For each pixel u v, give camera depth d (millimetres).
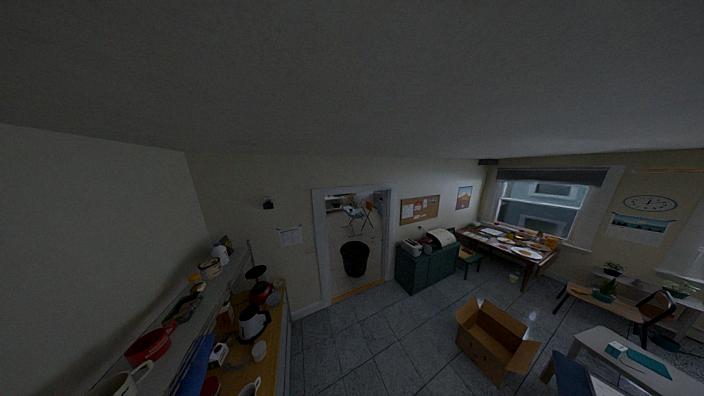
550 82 221
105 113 311
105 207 533
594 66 187
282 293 1209
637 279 1497
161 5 110
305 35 137
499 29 134
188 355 523
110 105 274
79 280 452
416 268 1712
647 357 996
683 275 1366
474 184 2586
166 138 557
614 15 123
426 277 1867
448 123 422
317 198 1382
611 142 839
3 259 342
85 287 462
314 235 1473
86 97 244
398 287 1985
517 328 1231
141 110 299
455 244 2029
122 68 177
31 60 162
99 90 223
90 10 113
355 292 1912
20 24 123
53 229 416
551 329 1448
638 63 182
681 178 1338
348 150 1017
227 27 128
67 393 406
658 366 951
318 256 1523
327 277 1631
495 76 204
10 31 129
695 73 205
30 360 360
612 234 1664
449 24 129
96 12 114
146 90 225
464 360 1227
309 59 167
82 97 243
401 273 1970
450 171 2206
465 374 1144
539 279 2085
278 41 143
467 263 2039
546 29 135
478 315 1475
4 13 114
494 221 2691
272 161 1173
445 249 1910
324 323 1538
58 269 416
